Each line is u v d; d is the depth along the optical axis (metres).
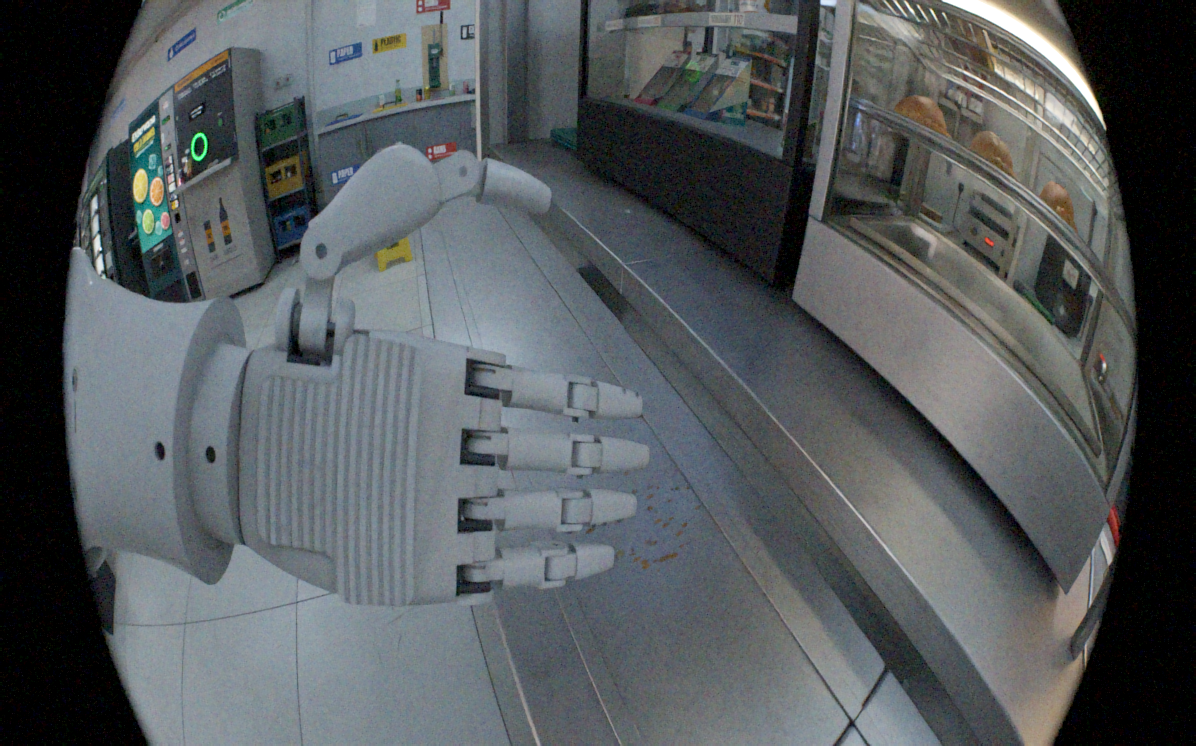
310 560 0.092
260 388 0.086
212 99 1.586
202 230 1.950
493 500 0.141
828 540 0.300
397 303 2.338
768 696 0.214
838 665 0.222
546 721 0.205
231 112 1.759
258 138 2.284
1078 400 0.175
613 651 0.243
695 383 0.459
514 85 1.208
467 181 0.118
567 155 1.112
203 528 0.068
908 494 0.266
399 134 2.919
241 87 1.856
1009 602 0.166
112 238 1.185
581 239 0.662
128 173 1.329
